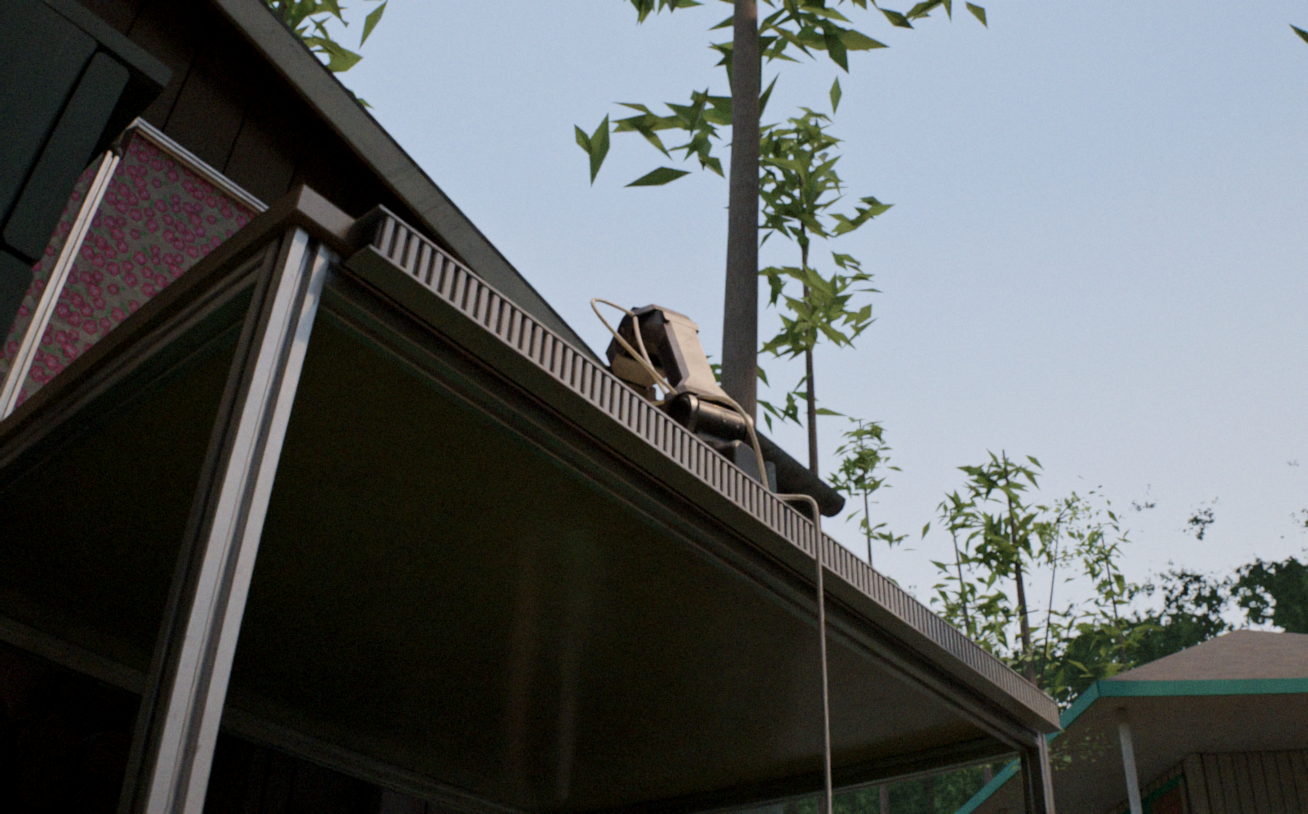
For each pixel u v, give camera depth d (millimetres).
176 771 588
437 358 872
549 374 912
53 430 979
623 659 1471
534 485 1100
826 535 1211
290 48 3002
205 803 1777
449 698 1627
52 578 1347
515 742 1793
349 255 827
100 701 2126
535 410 948
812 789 1874
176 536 1226
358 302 822
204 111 2883
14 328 1669
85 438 989
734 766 1867
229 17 2859
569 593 1304
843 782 1843
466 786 2038
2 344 414
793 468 3924
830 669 1483
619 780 1959
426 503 1137
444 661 1502
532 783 1999
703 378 1341
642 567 1241
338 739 1833
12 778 1541
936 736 1720
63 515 1198
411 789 1951
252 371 722
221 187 2116
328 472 1093
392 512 1156
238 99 2999
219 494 669
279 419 726
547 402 945
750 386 8373
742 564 1148
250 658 1535
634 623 1371
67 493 1154
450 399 917
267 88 3105
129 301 1870
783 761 1838
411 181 3238
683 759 1840
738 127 9964
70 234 1415
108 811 1646
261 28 2933
